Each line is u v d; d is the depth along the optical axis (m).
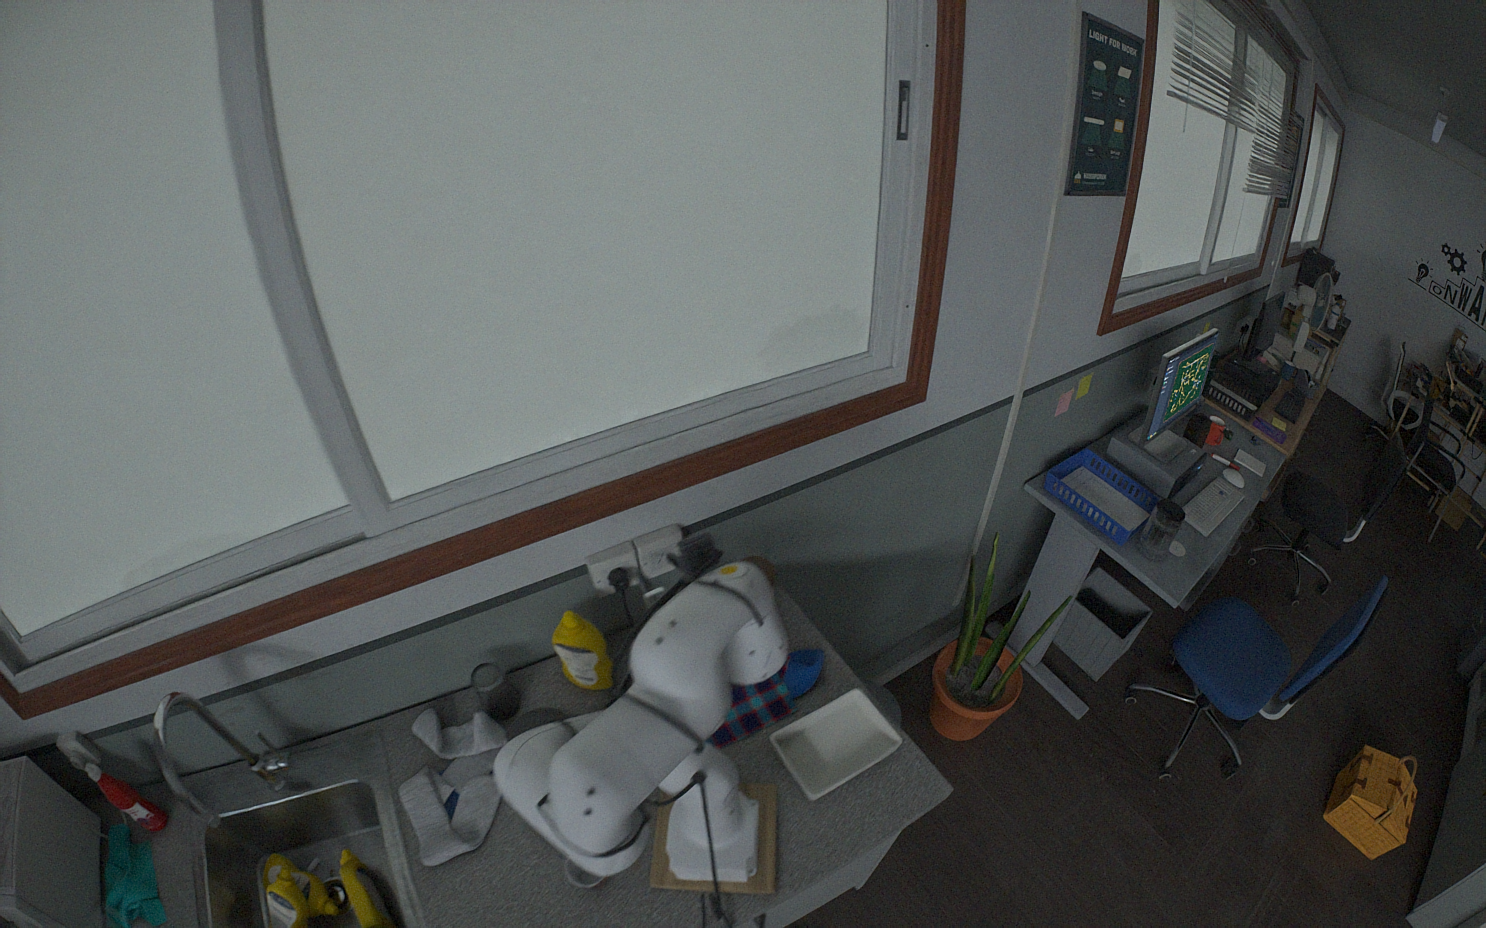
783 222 0.893
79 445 0.457
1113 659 1.885
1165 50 1.182
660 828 0.794
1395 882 0.784
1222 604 1.625
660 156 0.739
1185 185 1.585
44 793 0.371
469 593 0.912
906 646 1.943
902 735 0.933
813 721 0.955
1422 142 2.077
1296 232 2.891
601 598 1.076
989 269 1.159
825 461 1.198
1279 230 2.371
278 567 0.735
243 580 0.705
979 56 0.857
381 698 0.915
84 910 0.301
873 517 1.397
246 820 0.698
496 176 0.643
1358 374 3.523
